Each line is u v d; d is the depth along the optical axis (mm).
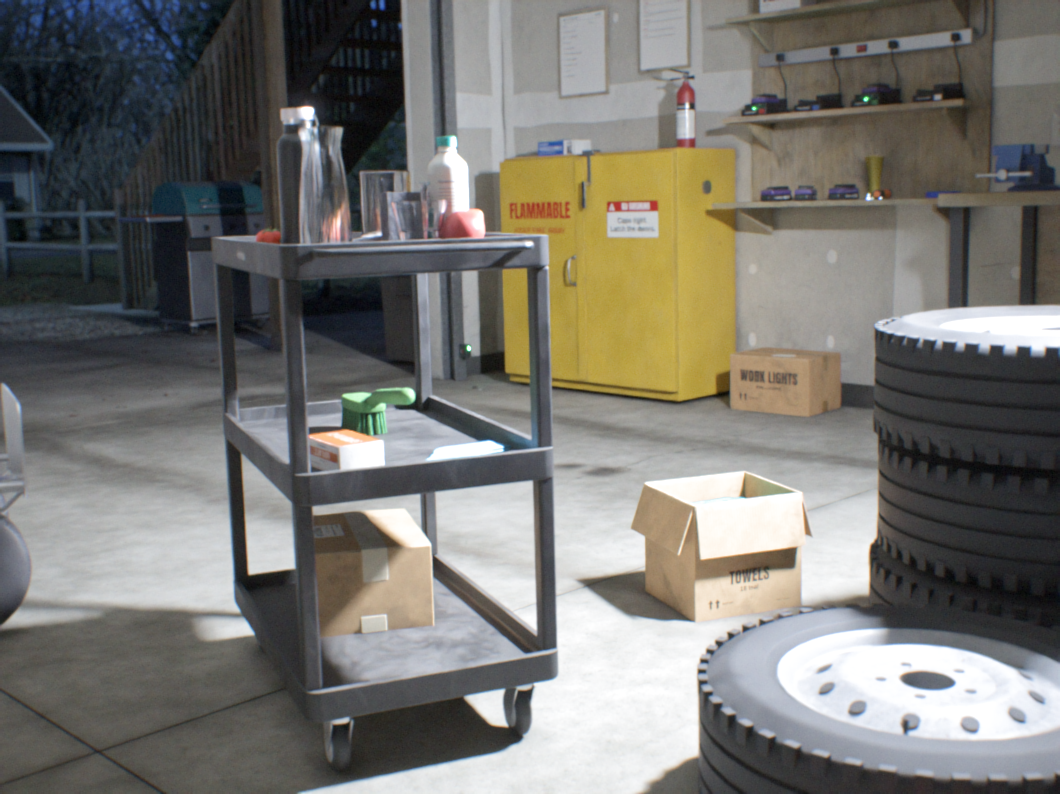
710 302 5677
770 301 5680
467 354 6504
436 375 6639
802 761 1624
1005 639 1997
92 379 6987
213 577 3178
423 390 2676
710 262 5652
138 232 11508
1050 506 2098
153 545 3496
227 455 2541
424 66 6409
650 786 1988
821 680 1876
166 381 6824
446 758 2108
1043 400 2044
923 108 4810
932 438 2186
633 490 3996
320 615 2309
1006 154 4067
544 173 5960
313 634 1976
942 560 2236
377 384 6495
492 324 6831
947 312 2532
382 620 2340
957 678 1858
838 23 5246
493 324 6836
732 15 5639
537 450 2072
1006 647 1979
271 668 2541
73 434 5275
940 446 2171
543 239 2031
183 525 3708
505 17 6655
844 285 5400
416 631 2340
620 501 3856
